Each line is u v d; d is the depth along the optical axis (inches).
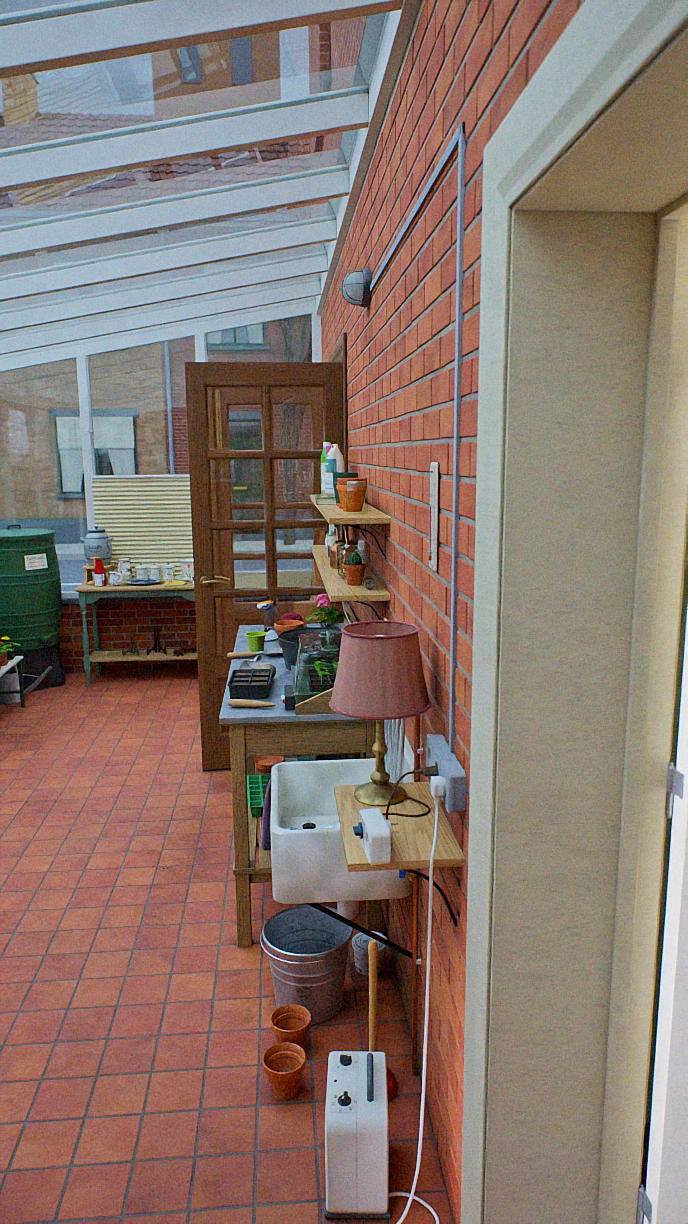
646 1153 76.93
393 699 71.81
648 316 50.59
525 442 51.43
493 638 54.34
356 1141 71.66
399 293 91.88
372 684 71.85
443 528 70.71
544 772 55.79
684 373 51.45
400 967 105.55
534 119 42.33
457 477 64.18
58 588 240.19
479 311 56.51
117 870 136.32
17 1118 85.52
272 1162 79.96
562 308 50.07
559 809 56.41
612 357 50.88
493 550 53.58
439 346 70.45
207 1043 96.25
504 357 50.57
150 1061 93.39
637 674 54.46
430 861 65.41
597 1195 62.83
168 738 199.38
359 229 132.33
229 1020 100.04
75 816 156.81
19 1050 95.29
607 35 33.03
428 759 73.04
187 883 132.13
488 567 54.29
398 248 92.10
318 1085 89.65
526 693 54.60
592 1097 61.10
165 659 245.86
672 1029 58.21
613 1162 61.75
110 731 204.75
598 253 49.63
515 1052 59.80
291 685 114.99
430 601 78.25
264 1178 78.21
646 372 51.24
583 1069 60.57
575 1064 60.43
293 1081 86.90
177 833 149.44
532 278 49.59
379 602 117.51
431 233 73.10
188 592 240.70
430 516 73.39
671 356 51.18
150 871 135.91
